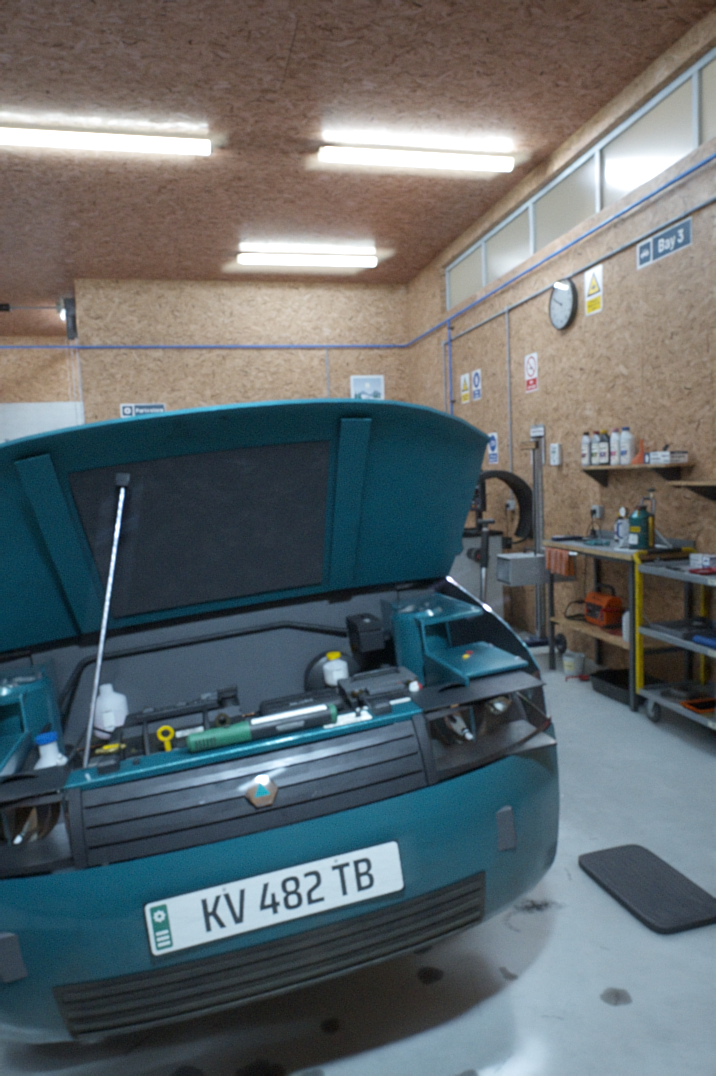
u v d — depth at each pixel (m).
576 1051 1.781
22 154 5.076
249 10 3.623
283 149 5.176
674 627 4.006
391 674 2.061
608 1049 1.783
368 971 2.100
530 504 6.077
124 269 7.898
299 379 8.825
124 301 8.304
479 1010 1.930
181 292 8.437
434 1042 1.829
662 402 4.371
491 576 6.237
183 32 3.777
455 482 2.111
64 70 4.074
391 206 6.376
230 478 1.903
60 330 10.830
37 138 4.725
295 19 3.710
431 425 1.900
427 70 4.236
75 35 3.762
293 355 8.786
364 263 7.817
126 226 6.584
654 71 4.252
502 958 2.131
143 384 8.422
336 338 8.888
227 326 8.584
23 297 8.871
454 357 7.608
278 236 7.039
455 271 7.695
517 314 6.148
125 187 5.718
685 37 3.984
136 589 2.154
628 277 4.619
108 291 8.257
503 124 4.943
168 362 8.465
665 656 4.495
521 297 6.058
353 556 2.280
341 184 5.845
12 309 9.438
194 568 2.154
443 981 2.046
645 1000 1.940
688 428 4.161
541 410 5.844
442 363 7.964
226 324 8.580
